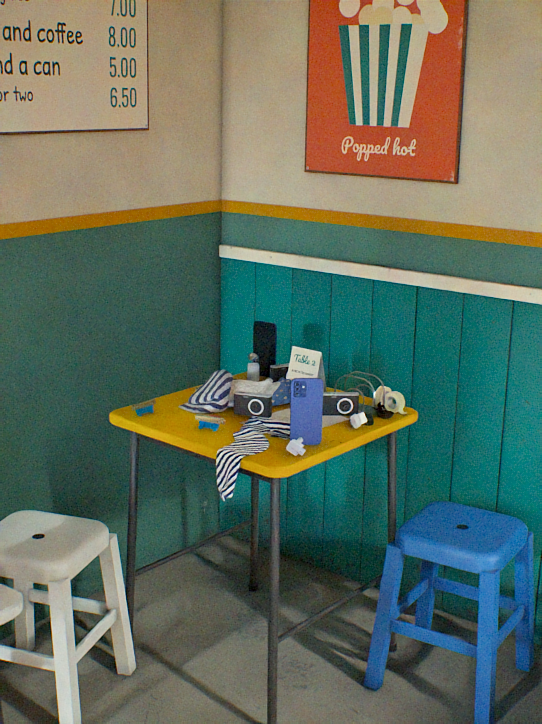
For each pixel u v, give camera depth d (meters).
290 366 2.800
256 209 3.212
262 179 3.176
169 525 3.365
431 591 2.839
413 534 2.537
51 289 2.778
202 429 2.482
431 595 2.848
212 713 2.531
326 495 3.250
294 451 2.308
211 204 3.256
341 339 3.094
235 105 3.184
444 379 2.898
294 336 3.204
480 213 2.740
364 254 2.995
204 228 3.248
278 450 2.347
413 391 2.970
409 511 3.063
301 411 2.363
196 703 2.572
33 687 2.622
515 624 2.635
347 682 2.678
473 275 2.788
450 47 2.684
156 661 2.760
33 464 2.834
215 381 2.679
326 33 2.912
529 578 2.656
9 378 2.713
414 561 3.087
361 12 2.828
